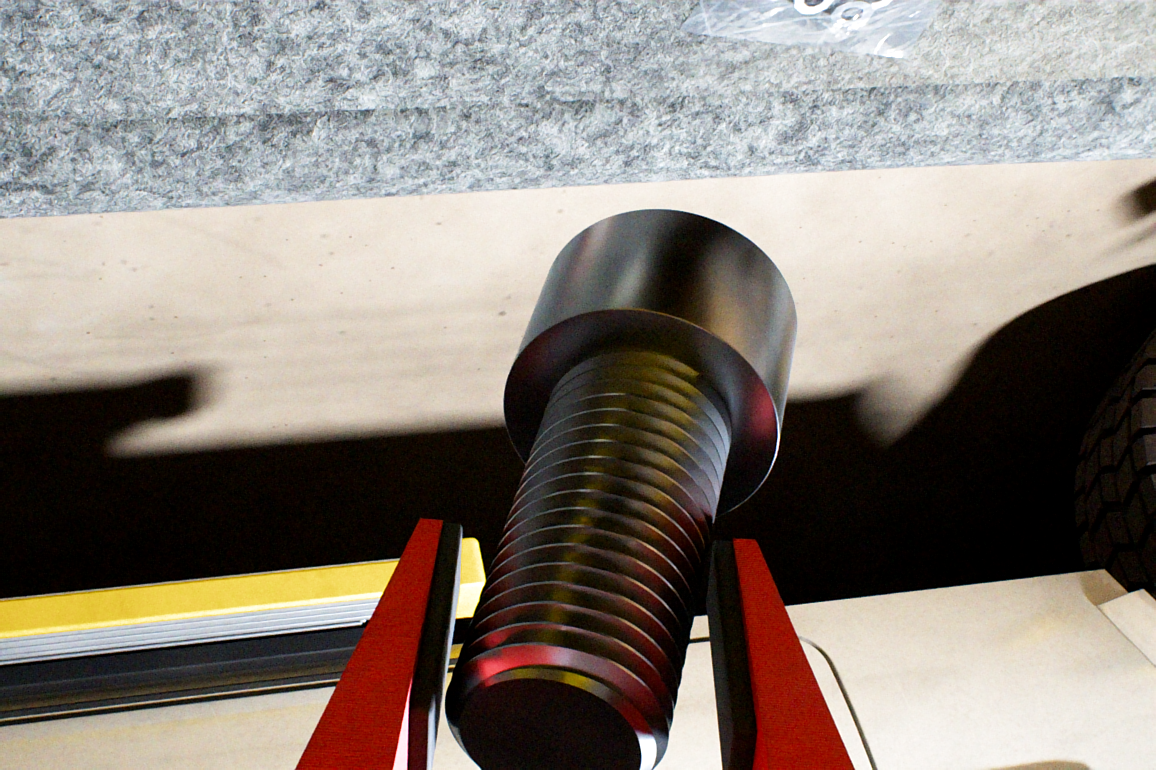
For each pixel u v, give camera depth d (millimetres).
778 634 152
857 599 1809
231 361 1932
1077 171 1958
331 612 1638
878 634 1763
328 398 2039
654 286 173
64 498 2108
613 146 491
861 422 2372
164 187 466
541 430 171
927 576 2897
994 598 1829
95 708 1582
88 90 432
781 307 184
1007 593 1838
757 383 173
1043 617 1808
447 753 1582
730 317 174
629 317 171
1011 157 540
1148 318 2288
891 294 2102
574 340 174
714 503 167
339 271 1831
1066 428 2522
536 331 176
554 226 1841
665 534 157
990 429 2473
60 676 1584
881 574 2848
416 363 2014
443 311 1934
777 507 2548
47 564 2240
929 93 503
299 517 2272
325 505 2259
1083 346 2318
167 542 2256
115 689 1606
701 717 1649
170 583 1596
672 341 172
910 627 1777
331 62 441
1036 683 1736
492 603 149
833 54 480
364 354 1975
